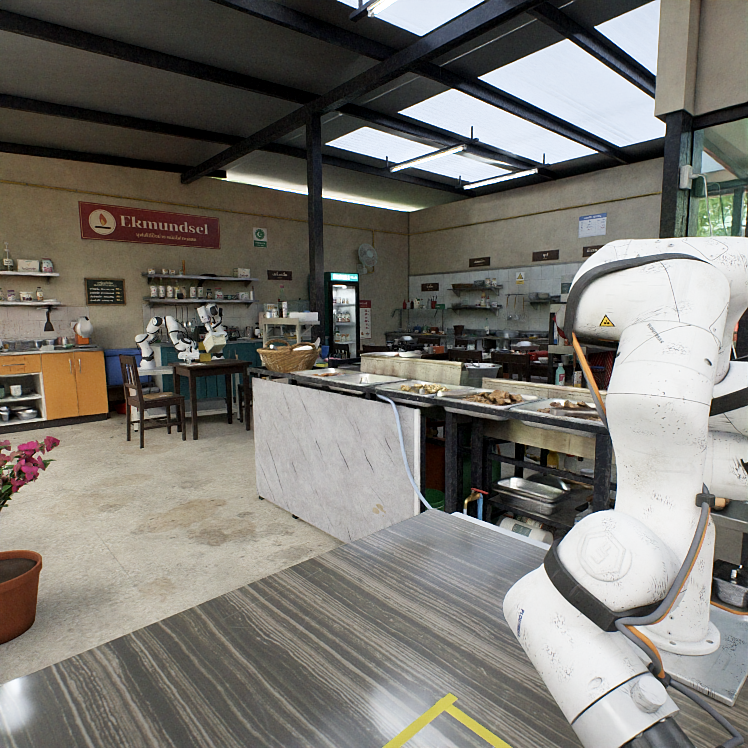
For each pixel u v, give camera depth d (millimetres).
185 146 6003
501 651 734
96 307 6361
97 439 5120
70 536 2895
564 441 2065
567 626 401
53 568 2533
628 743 352
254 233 7697
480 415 1958
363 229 9102
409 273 9938
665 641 724
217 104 4769
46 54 3679
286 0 3155
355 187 8257
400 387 2479
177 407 5353
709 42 2731
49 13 3171
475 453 2350
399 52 3670
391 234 9561
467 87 4430
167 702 644
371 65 4110
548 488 2335
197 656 729
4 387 5639
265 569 2505
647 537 384
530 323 8016
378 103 4924
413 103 4931
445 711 625
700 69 2773
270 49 3765
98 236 6304
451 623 801
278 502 3223
